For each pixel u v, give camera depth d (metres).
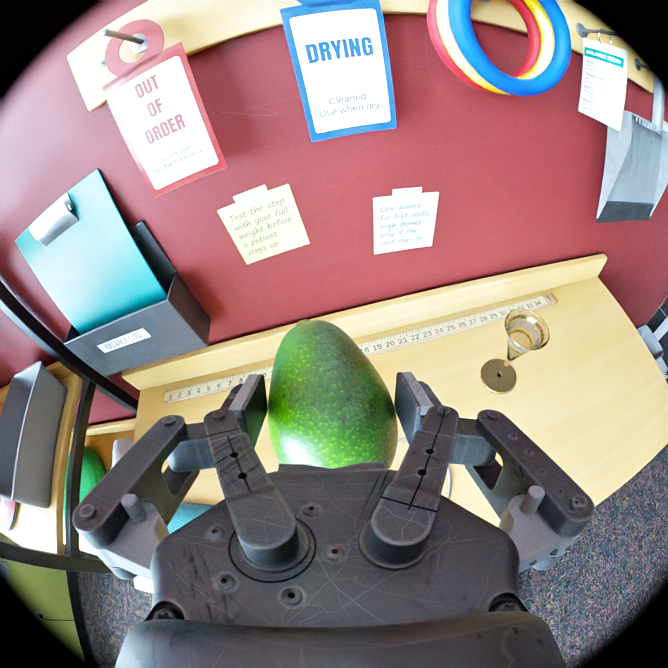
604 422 0.363
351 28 0.152
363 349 0.543
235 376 0.555
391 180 0.345
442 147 0.310
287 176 0.318
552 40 0.126
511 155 0.320
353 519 0.057
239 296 0.462
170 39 0.136
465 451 0.093
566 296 0.536
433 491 0.057
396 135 0.293
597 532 0.763
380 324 0.547
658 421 0.315
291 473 0.072
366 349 0.542
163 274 0.384
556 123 0.267
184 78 0.161
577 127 0.266
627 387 0.381
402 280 0.502
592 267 0.517
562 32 0.103
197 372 0.564
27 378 0.402
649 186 0.273
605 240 0.483
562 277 0.529
